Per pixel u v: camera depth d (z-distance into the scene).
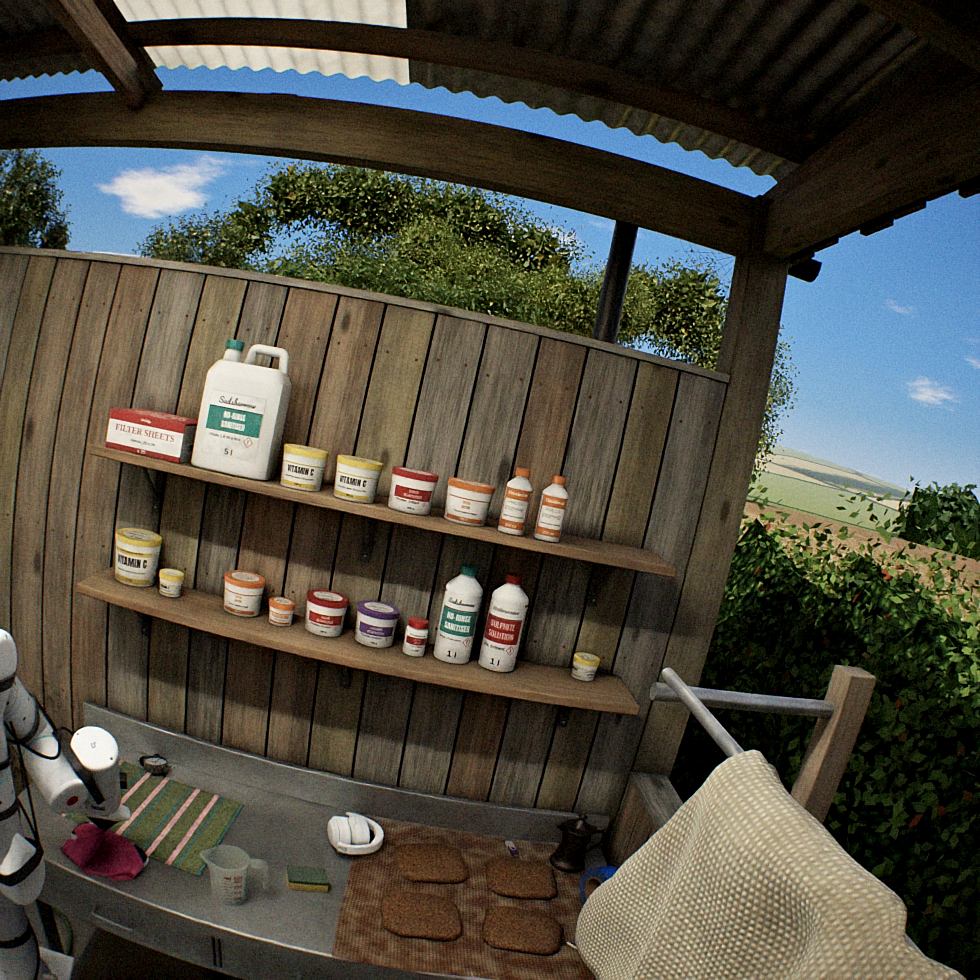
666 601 1.817
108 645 1.674
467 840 1.749
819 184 1.427
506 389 1.721
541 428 1.740
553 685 1.642
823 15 1.064
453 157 1.668
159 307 1.604
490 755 1.814
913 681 2.116
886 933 0.327
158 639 1.688
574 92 1.659
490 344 1.706
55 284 1.556
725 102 1.519
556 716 1.821
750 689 2.793
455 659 1.639
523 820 1.808
